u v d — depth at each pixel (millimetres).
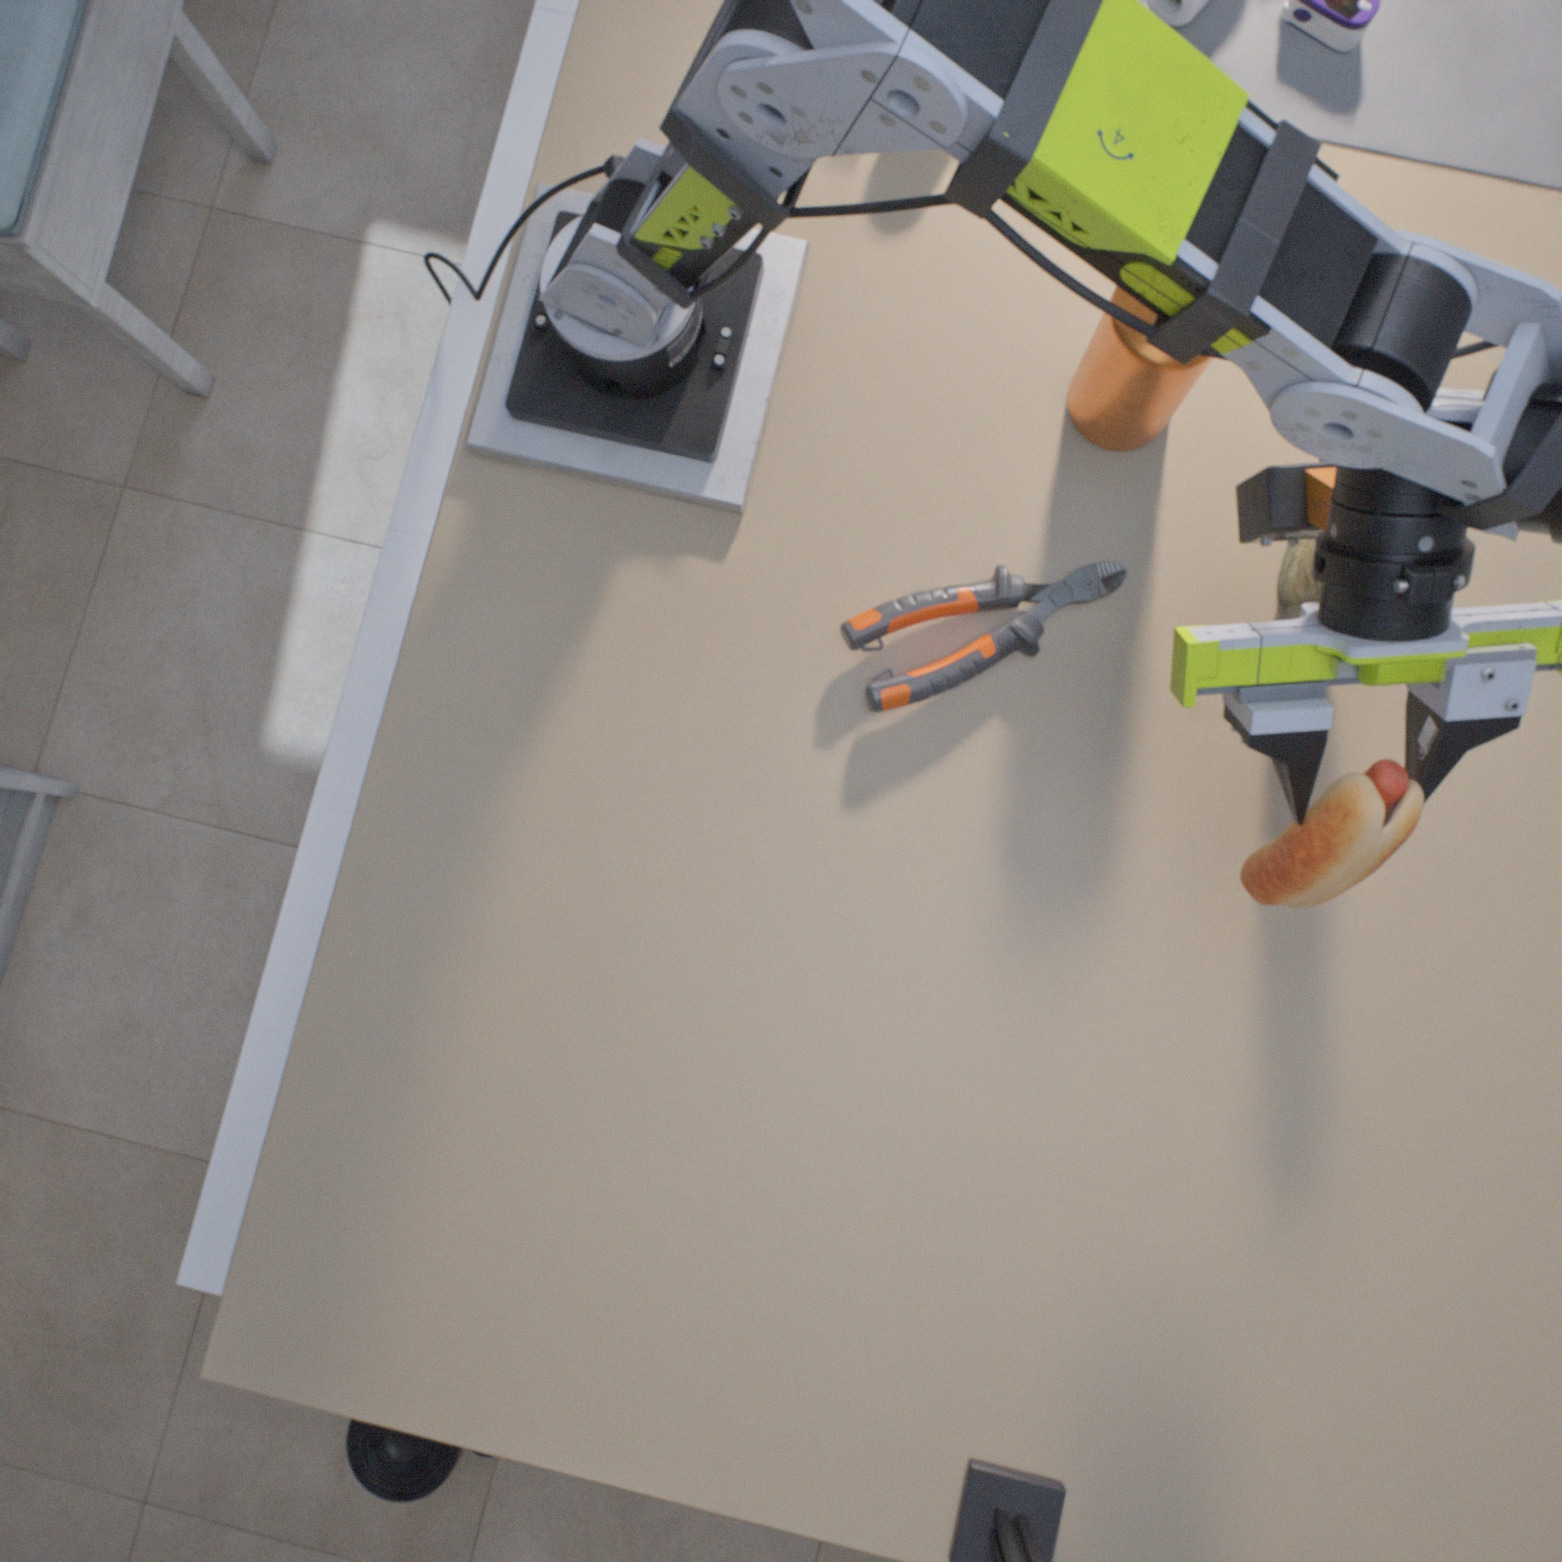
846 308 860
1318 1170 790
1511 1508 766
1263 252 447
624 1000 809
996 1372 780
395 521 851
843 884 816
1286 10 867
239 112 1607
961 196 444
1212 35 877
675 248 606
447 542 846
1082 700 827
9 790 1529
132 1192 1558
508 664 836
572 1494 1510
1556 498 485
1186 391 763
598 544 844
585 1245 792
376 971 814
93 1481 1520
